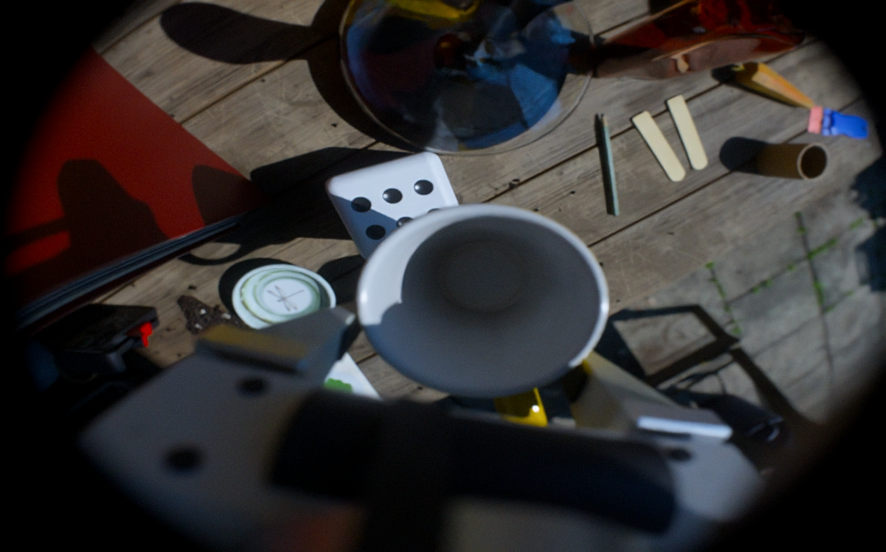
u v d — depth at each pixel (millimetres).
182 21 291
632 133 386
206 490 52
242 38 306
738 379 1208
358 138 352
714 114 391
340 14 311
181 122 327
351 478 57
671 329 1497
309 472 56
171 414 66
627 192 409
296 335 114
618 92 370
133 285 364
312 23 310
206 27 297
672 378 1185
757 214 444
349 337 137
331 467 57
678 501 60
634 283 451
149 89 308
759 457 833
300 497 56
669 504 59
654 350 1521
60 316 142
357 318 144
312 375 103
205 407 71
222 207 256
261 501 53
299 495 56
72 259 121
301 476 56
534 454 64
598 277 133
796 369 1734
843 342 1736
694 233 439
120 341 315
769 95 392
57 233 123
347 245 386
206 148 324
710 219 436
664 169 404
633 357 1518
